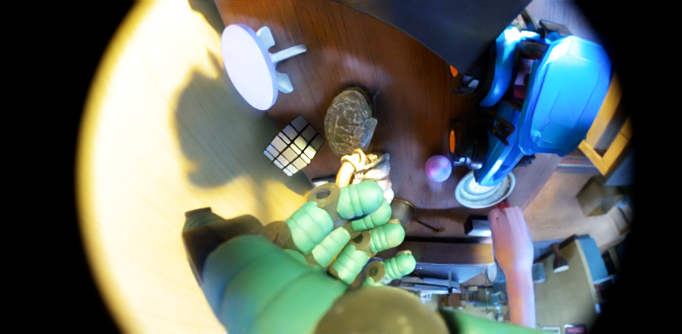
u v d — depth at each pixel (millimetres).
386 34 114
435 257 329
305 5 102
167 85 86
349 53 136
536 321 1242
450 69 107
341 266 71
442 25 55
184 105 111
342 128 158
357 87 137
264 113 228
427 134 182
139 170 72
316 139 221
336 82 164
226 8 99
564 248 1229
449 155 164
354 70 149
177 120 106
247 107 196
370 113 143
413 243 373
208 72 129
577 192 725
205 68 123
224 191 170
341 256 75
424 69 129
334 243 66
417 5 52
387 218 71
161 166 94
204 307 112
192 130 125
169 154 102
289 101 197
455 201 255
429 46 68
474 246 310
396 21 63
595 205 490
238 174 191
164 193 97
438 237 370
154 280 69
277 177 263
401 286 355
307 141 207
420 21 58
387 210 71
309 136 212
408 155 215
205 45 112
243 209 197
